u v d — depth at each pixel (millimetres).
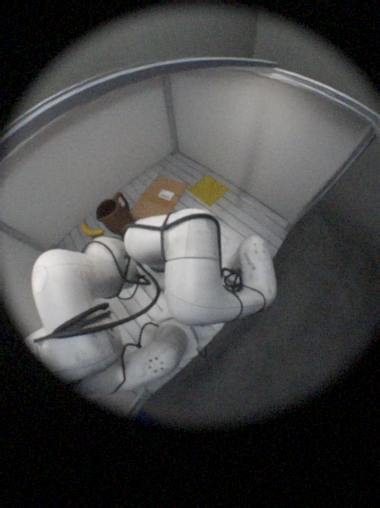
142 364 195
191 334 382
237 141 590
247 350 1030
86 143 495
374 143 775
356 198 1214
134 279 328
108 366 96
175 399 777
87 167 563
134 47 448
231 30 661
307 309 1180
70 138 427
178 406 736
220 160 750
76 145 464
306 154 416
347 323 1023
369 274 1271
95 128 486
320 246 1531
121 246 287
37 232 487
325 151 359
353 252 1454
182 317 150
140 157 779
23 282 304
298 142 409
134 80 118
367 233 1286
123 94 477
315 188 469
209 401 771
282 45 760
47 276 106
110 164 655
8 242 327
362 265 1348
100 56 382
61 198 530
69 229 646
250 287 262
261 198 727
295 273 1388
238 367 948
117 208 525
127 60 479
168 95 611
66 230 632
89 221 690
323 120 304
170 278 172
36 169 374
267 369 913
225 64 182
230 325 1163
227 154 686
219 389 837
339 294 1211
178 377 902
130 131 627
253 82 362
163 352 216
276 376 862
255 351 1019
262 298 231
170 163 904
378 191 961
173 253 186
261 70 303
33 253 450
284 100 344
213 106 535
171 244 194
